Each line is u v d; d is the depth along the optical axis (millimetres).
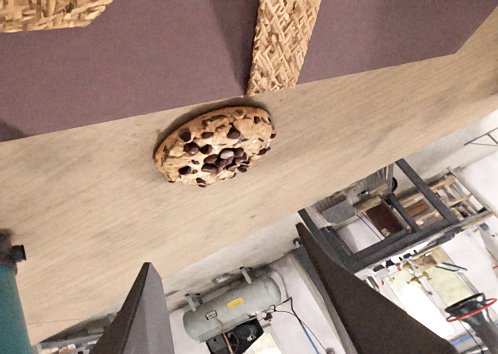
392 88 317
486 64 354
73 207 272
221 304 4726
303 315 5068
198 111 234
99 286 454
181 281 4201
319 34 129
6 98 100
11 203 237
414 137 455
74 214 281
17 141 194
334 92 283
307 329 4994
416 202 4893
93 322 4170
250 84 136
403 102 351
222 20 107
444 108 410
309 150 358
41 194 242
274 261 5431
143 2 92
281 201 458
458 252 4817
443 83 351
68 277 387
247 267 5050
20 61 92
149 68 111
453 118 453
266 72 133
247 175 349
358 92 298
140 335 131
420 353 93
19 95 100
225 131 238
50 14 74
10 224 258
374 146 424
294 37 124
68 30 90
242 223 470
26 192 234
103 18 91
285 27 118
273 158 341
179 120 234
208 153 243
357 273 2254
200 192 339
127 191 284
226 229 465
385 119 369
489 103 460
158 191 305
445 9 147
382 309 108
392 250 2250
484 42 313
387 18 137
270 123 258
